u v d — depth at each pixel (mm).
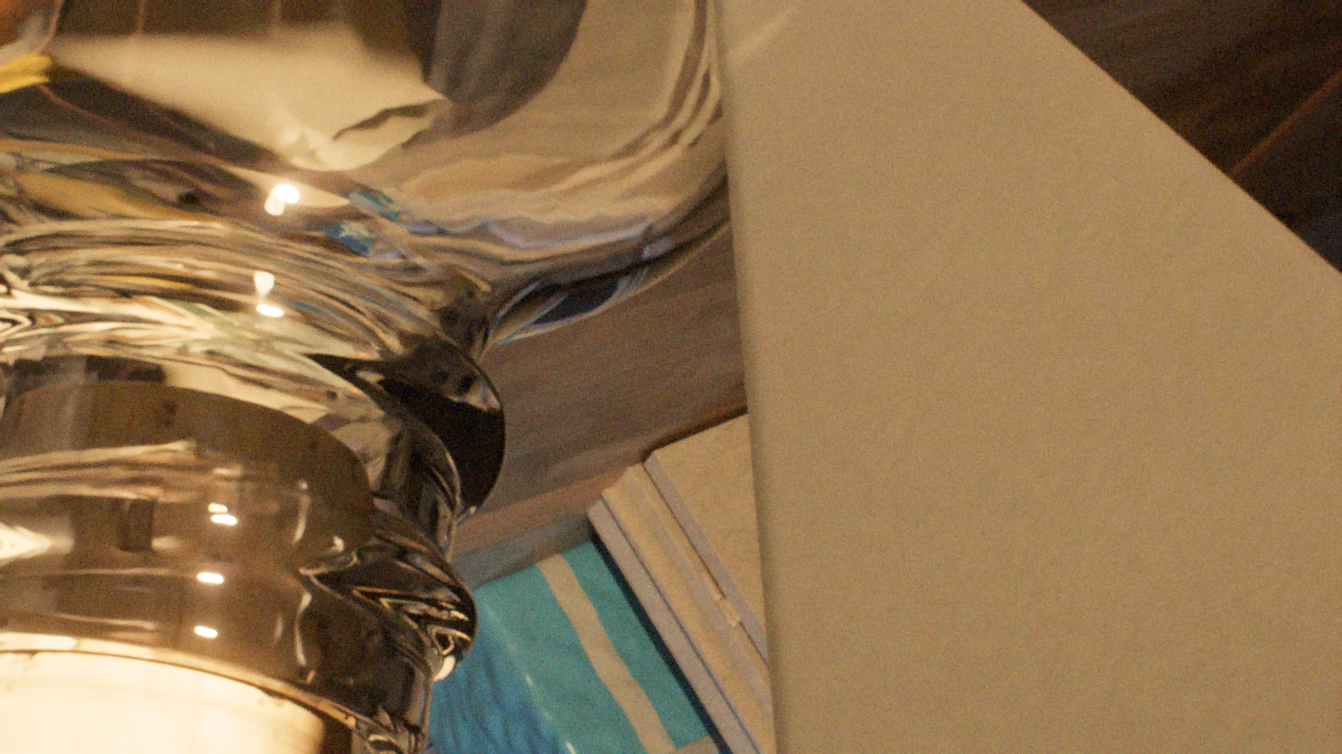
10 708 95
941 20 81
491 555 4675
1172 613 61
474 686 4842
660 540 4641
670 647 4694
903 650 65
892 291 74
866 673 66
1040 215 72
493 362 3882
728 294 4171
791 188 81
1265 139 5023
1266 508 61
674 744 4790
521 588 4812
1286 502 60
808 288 77
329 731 98
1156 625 61
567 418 4267
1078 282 70
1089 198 71
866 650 66
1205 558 61
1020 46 78
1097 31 4042
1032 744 61
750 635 4567
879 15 83
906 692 64
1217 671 59
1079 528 64
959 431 69
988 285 72
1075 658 62
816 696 66
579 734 4725
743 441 4689
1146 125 72
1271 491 61
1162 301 67
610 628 4848
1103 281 69
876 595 67
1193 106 4615
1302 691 57
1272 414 62
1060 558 64
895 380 72
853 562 68
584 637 4820
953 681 64
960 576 66
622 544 4709
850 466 71
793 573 70
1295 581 59
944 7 81
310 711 98
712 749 4812
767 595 70
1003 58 78
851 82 82
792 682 67
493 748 4877
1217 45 4402
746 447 4686
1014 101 76
